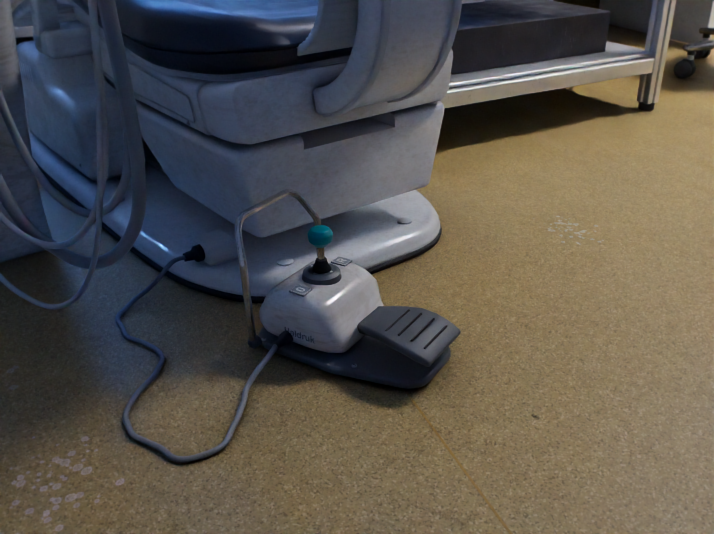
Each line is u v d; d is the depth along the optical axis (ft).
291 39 3.189
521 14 6.062
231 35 3.096
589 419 2.826
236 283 3.607
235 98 3.135
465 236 4.267
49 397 2.987
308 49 3.174
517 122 6.209
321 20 3.049
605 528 2.356
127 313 3.557
